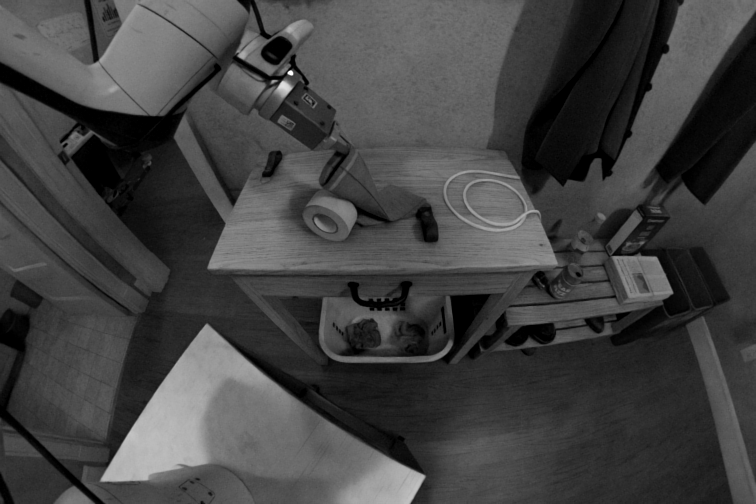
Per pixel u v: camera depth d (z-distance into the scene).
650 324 0.787
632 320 0.796
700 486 0.474
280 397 0.344
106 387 0.923
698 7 0.199
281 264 0.421
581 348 1.042
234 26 0.154
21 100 0.354
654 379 0.877
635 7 0.192
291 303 1.254
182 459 0.272
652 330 0.850
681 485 0.518
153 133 0.158
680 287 0.758
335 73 0.475
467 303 1.215
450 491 0.757
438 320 1.030
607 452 0.737
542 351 1.058
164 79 0.137
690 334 0.956
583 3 0.251
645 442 0.710
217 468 0.267
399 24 0.394
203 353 0.380
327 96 0.517
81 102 0.095
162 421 0.304
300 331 0.772
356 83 0.495
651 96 0.414
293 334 0.742
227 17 0.141
